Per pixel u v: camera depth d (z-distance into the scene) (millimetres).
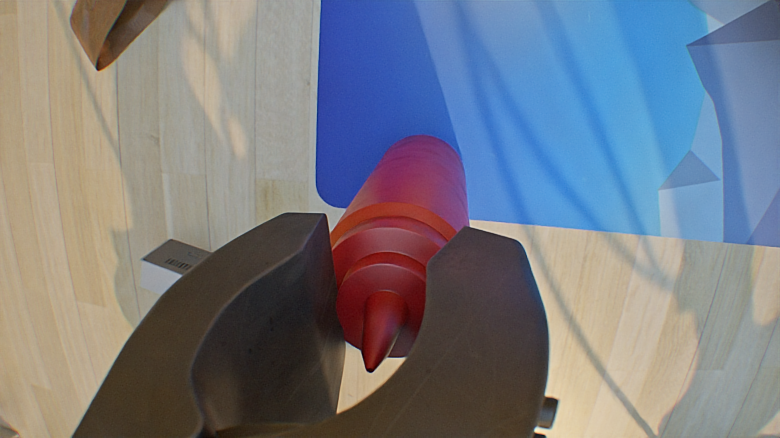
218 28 310
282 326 118
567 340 351
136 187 353
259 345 111
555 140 306
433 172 222
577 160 308
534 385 78
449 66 300
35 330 419
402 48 300
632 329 342
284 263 113
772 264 313
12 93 342
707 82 280
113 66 325
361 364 376
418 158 241
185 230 359
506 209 324
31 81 336
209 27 310
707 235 311
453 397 77
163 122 335
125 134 341
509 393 77
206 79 322
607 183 310
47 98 339
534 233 329
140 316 391
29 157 358
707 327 335
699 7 266
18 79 337
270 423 87
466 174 320
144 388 78
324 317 142
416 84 306
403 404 76
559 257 332
